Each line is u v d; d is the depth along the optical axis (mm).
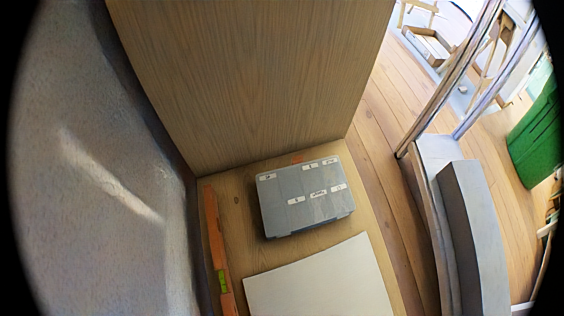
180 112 327
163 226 342
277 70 330
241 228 454
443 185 571
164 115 317
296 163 495
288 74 344
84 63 154
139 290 203
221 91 326
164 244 326
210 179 508
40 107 83
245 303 375
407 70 1165
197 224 566
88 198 151
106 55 205
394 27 1486
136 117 303
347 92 429
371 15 283
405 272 594
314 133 520
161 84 269
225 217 464
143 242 255
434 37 1534
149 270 247
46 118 93
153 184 338
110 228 182
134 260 216
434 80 1157
